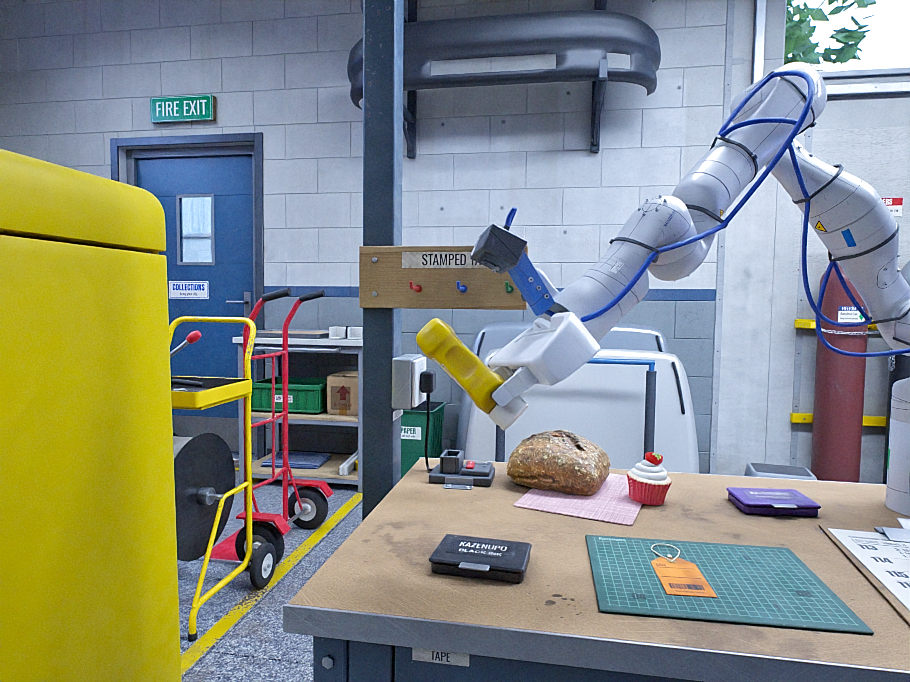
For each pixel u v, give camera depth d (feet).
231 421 13.403
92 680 3.415
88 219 3.378
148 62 12.894
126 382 3.684
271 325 12.749
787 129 2.578
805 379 10.947
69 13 13.156
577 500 3.105
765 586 2.168
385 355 3.523
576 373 9.881
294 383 12.323
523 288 2.288
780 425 11.069
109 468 3.543
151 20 12.819
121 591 3.645
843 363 10.016
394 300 3.435
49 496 3.119
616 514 2.906
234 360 13.306
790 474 9.890
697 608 2.005
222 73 12.606
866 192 2.773
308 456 12.032
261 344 11.075
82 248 3.335
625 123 11.237
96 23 13.055
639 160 11.232
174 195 13.326
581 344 1.999
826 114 10.626
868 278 2.947
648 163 11.207
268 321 12.756
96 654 3.445
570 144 11.437
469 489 3.280
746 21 10.767
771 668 1.754
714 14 10.853
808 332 10.891
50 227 3.121
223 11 12.519
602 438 9.746
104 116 13.155
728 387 11.191
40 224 3.060
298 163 12.426
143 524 3.841
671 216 2.273
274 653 5.922
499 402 2.092
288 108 12.392
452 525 2.759
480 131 11.722
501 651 1.897
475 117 11.723
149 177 13.408
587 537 2.603
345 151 12.233
